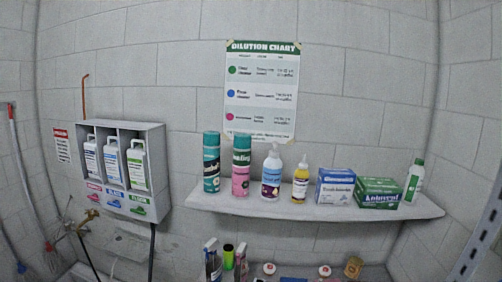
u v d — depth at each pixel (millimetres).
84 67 875
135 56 830
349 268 851
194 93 833
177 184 933
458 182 535
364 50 715
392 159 786
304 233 909
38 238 935
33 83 934
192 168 904
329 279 818
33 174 964
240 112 824
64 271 1098
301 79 771
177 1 759
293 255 945
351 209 650
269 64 772
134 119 893
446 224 551
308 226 898
